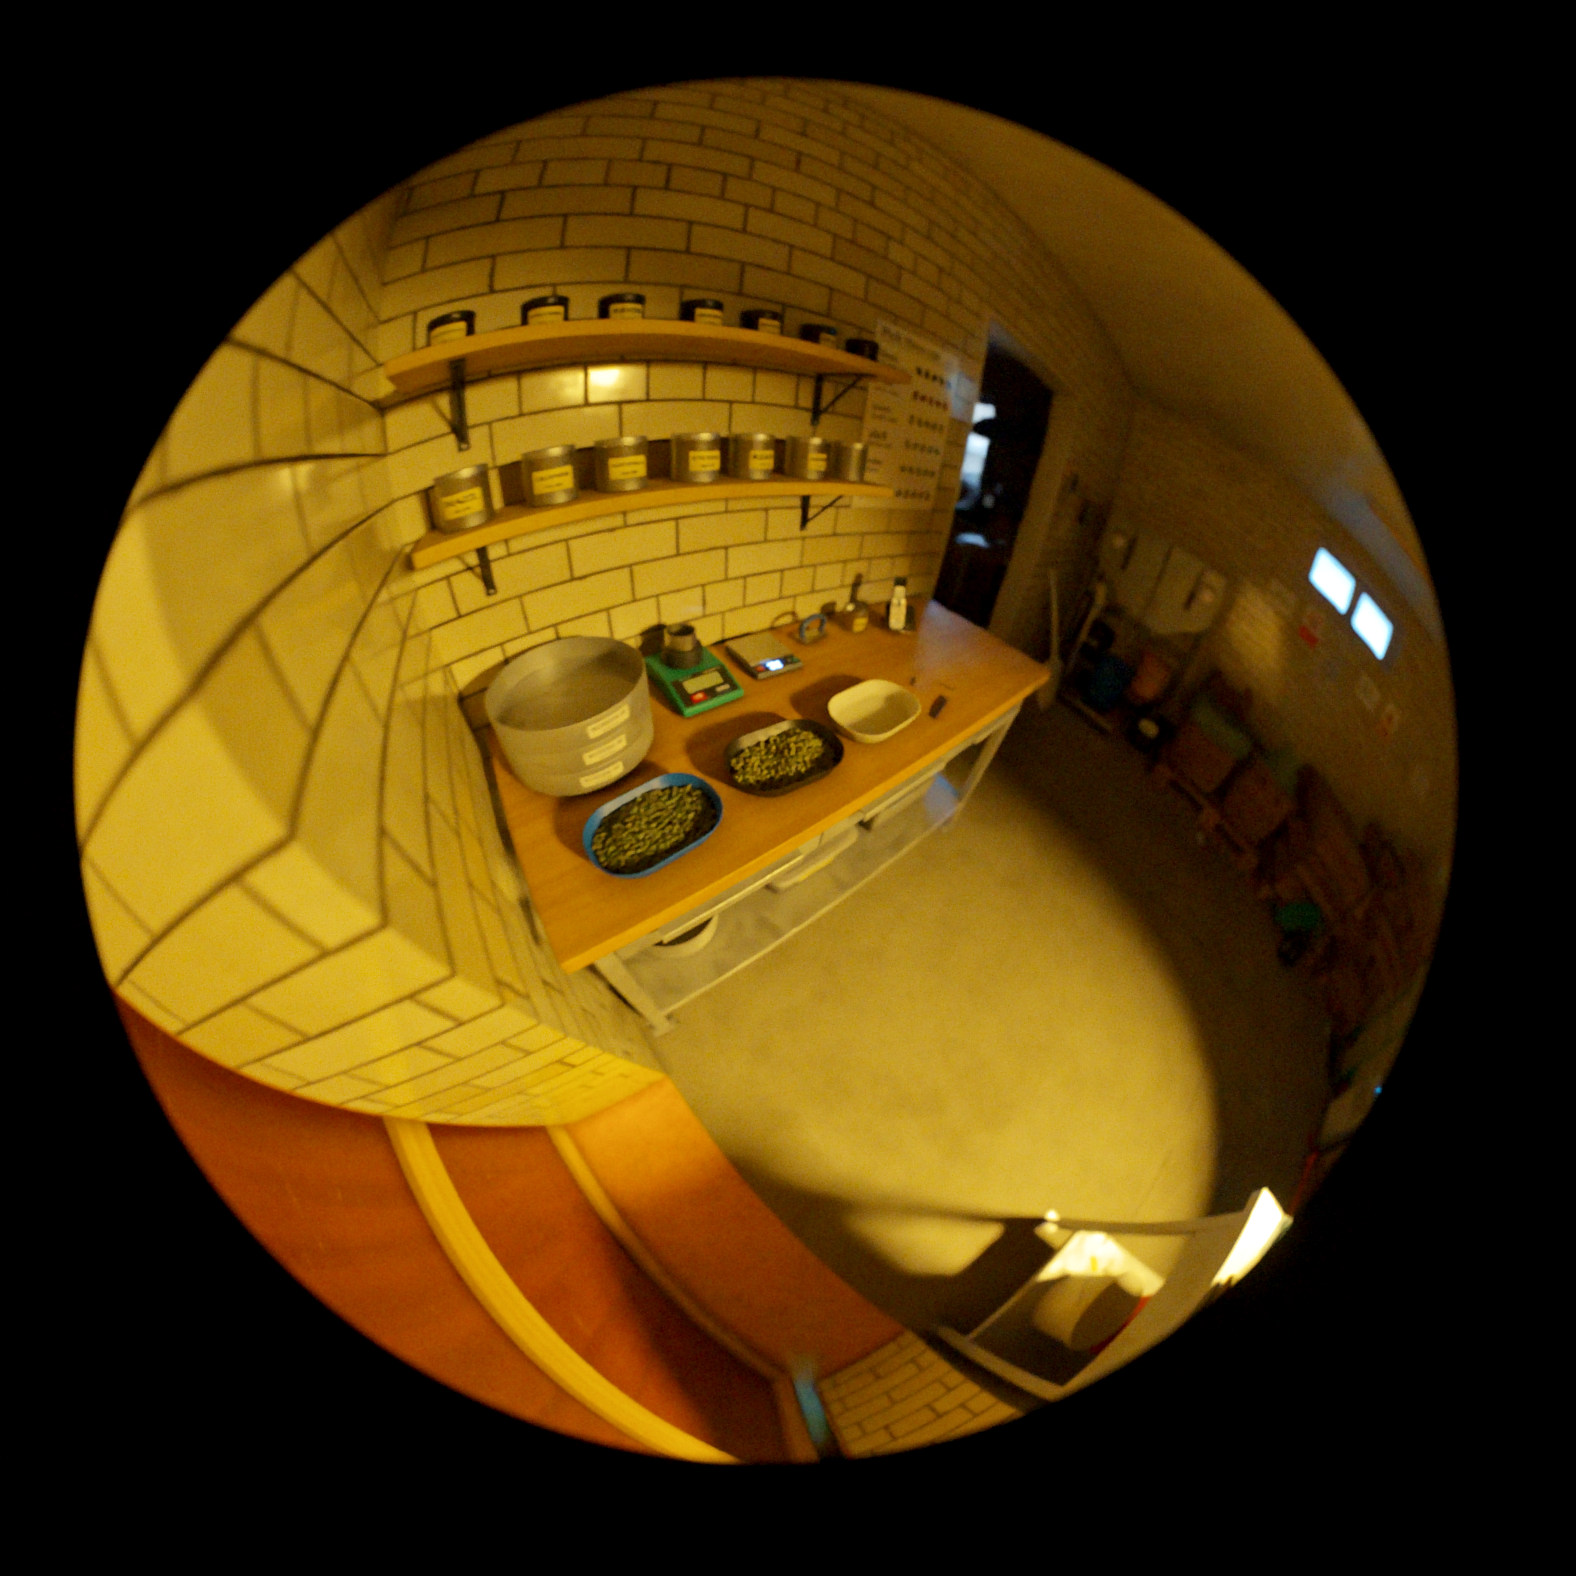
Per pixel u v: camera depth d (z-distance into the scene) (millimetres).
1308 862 1028
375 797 222
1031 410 2389
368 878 172
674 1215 728
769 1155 897
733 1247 664
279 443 72
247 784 80
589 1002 686
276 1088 123
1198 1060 882
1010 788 2027
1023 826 1846
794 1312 481
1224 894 1503
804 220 342
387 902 185
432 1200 236
